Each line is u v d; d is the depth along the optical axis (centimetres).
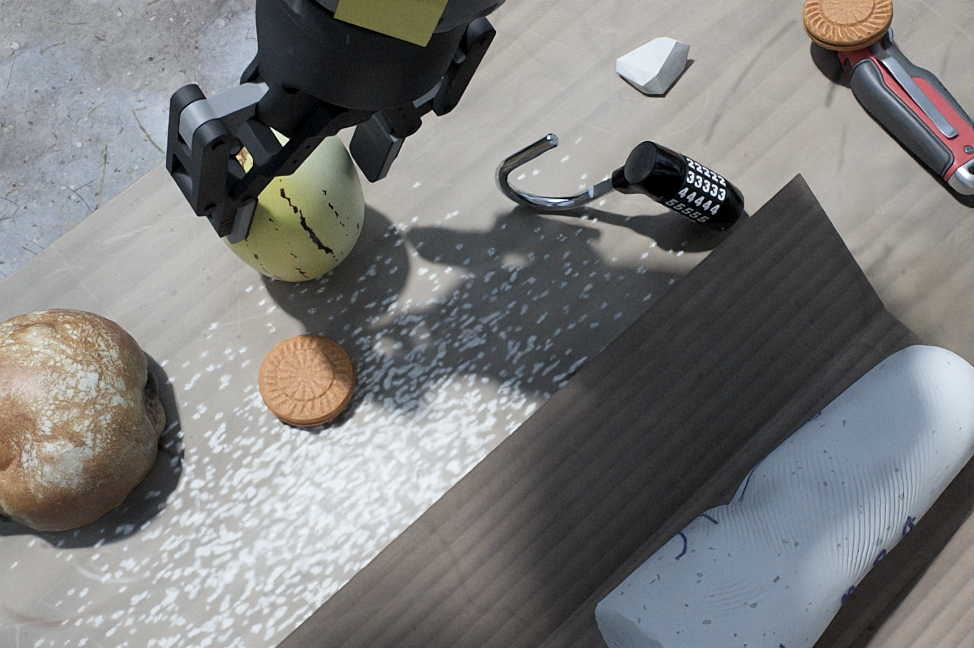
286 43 45.6
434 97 56.9
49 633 57.5
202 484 60.0
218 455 60.8
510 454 54.5
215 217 55.3
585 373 55.7
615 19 70.9
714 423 58.2
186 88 47.6
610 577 56.5
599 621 52.4
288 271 60.3
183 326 63.6
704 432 58.1
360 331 63.3
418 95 47.8
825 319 60.3
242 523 59.4
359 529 59.2
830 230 60.3
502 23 70.9
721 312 58.2
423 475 60.2
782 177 66.5
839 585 50.1
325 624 51.7
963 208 65.6
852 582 50.6
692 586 49.3
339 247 60.5
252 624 57.5
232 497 59.9
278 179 56.7
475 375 62.3
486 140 67.8
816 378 60.2
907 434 52.7
